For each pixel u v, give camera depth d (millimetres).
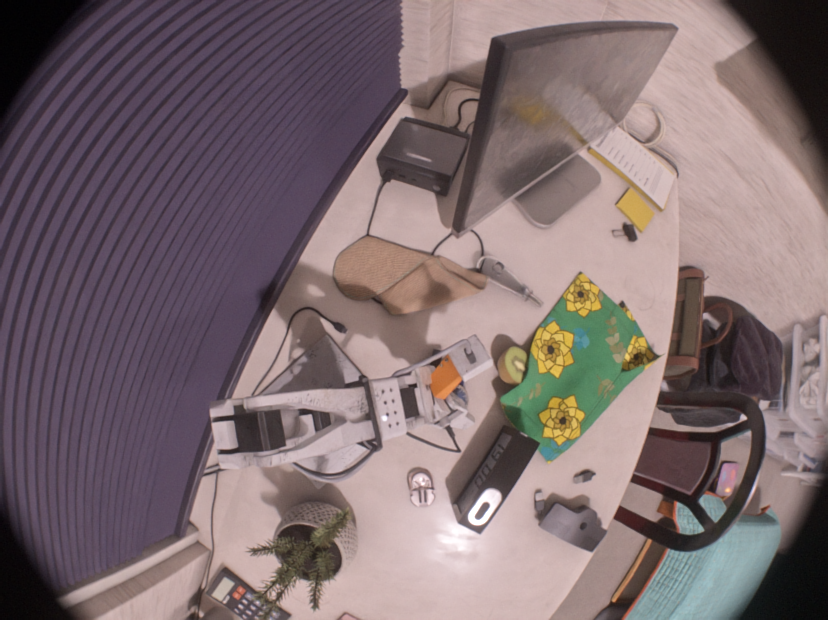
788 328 625
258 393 460
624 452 422
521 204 510
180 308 264
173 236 221
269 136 283
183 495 362
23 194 69
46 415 119
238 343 406
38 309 107
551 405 437
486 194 373
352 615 369
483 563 391
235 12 144
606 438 430
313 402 231
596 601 970
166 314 247
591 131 429
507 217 518
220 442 192
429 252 505
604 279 489
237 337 396
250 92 221
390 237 512
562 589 367
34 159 68
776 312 642
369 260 494
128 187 156
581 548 362
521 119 257
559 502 410
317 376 454
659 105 458
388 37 367
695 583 521
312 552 338
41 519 90
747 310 784
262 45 198
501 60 168
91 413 173
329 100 340
